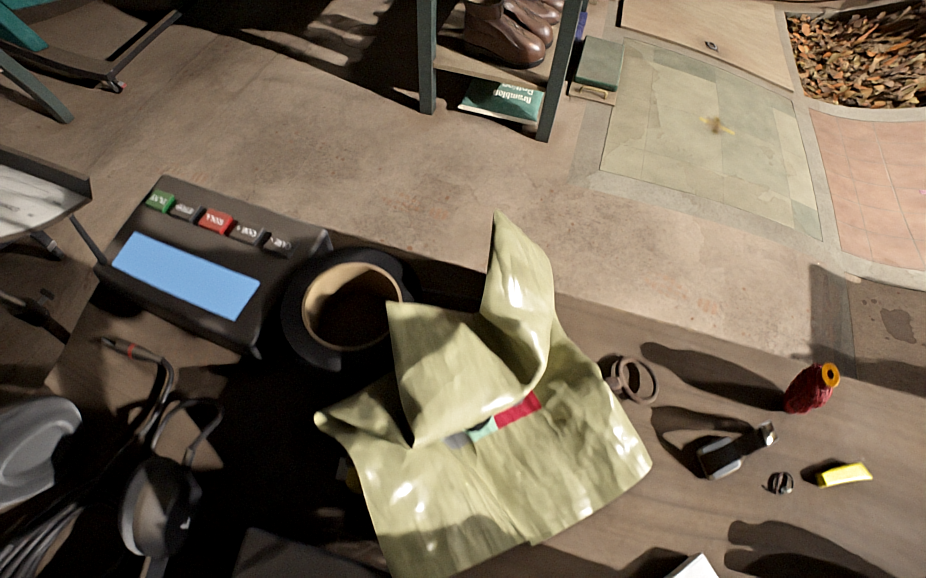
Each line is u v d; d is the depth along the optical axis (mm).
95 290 453
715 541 354
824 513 361
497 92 1805
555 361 398
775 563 341
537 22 1636
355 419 321
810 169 1801
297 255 432
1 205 497
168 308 403
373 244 490
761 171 1760
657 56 2101
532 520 362
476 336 398
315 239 442
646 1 2360
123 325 435
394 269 417
